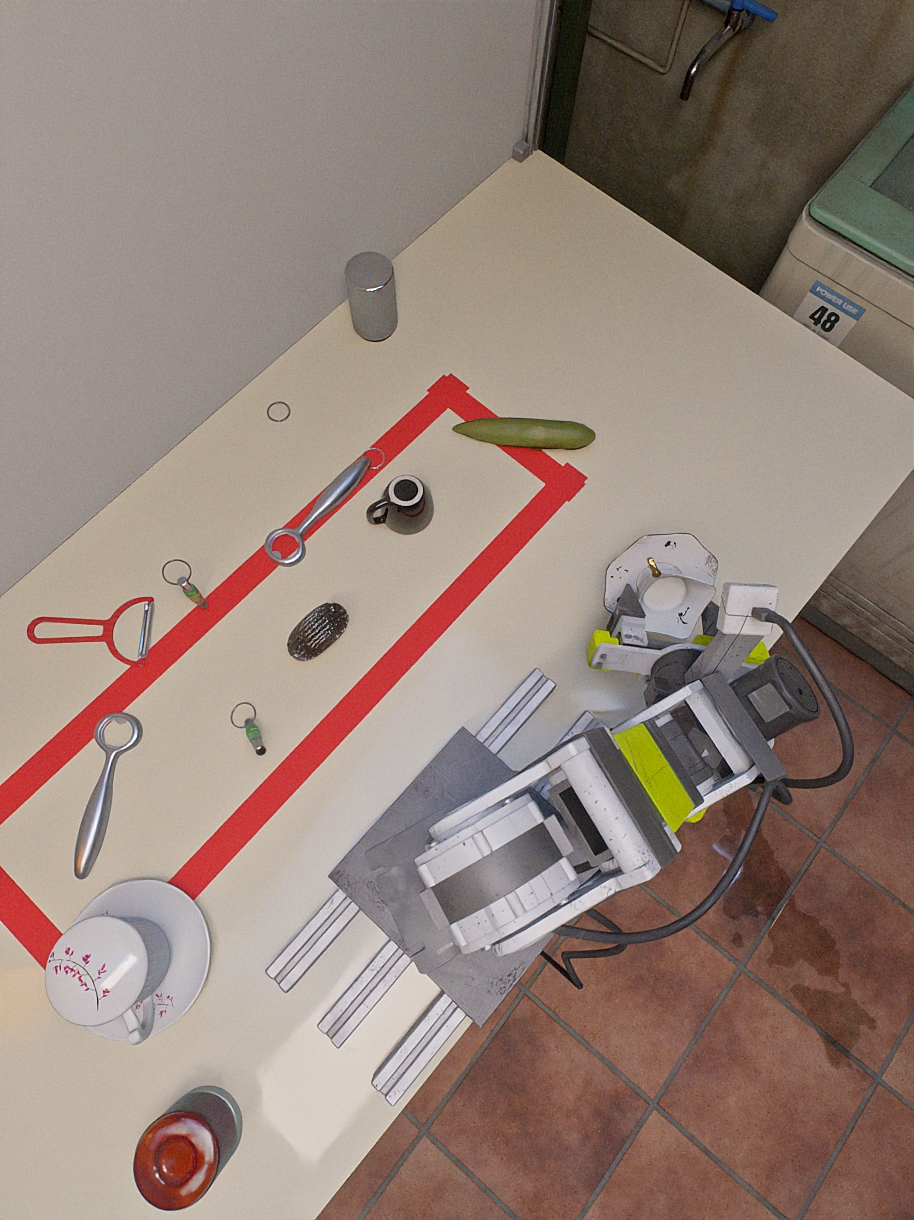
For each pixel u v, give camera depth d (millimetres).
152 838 761
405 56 772
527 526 872
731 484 891
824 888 1424
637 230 1010
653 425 916
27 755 786
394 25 734
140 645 820
